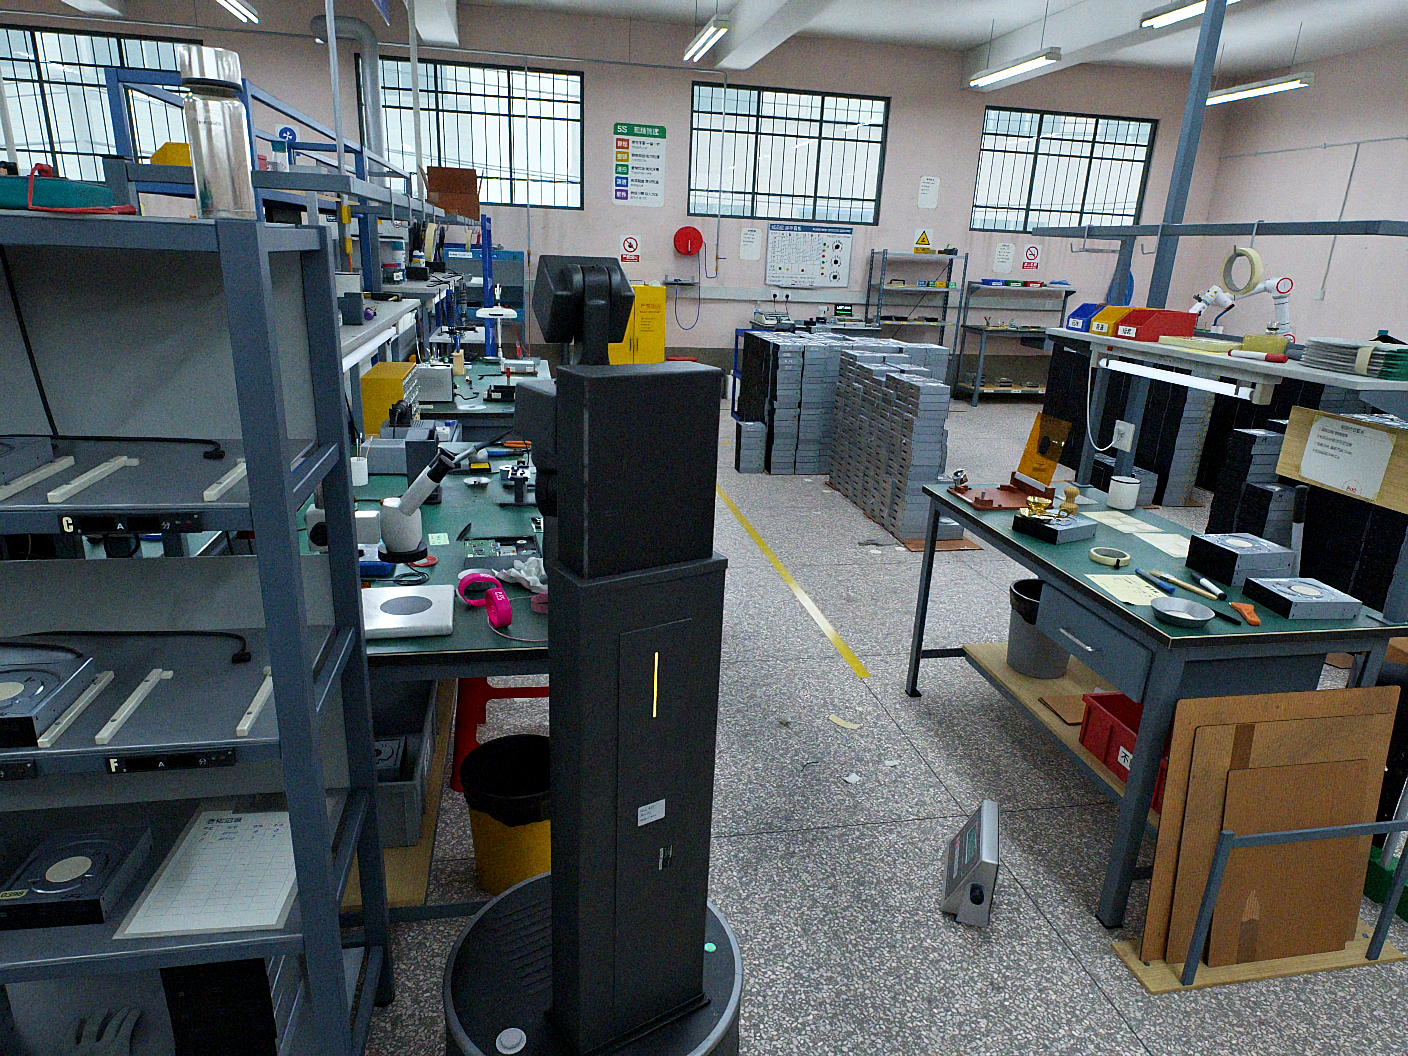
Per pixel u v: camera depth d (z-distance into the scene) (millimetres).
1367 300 7831
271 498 1051
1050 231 2597
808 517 5130
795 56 8332
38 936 1227
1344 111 8015
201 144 1112
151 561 1416
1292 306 8596
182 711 1202
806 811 2437
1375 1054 1757
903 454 4723
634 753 1255
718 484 5749
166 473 1158
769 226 8768
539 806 1966
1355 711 1917
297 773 1170
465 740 2422
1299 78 7053
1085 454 2954
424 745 2036
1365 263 7843
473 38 7785
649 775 1283
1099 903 2077
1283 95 8651
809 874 2191
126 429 1348
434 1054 1664
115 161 1283
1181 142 2586
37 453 1122
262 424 1023
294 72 7611
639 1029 1430
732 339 9074
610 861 1292
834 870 2209
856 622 3701
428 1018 1740
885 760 2700
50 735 1111
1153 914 1926
